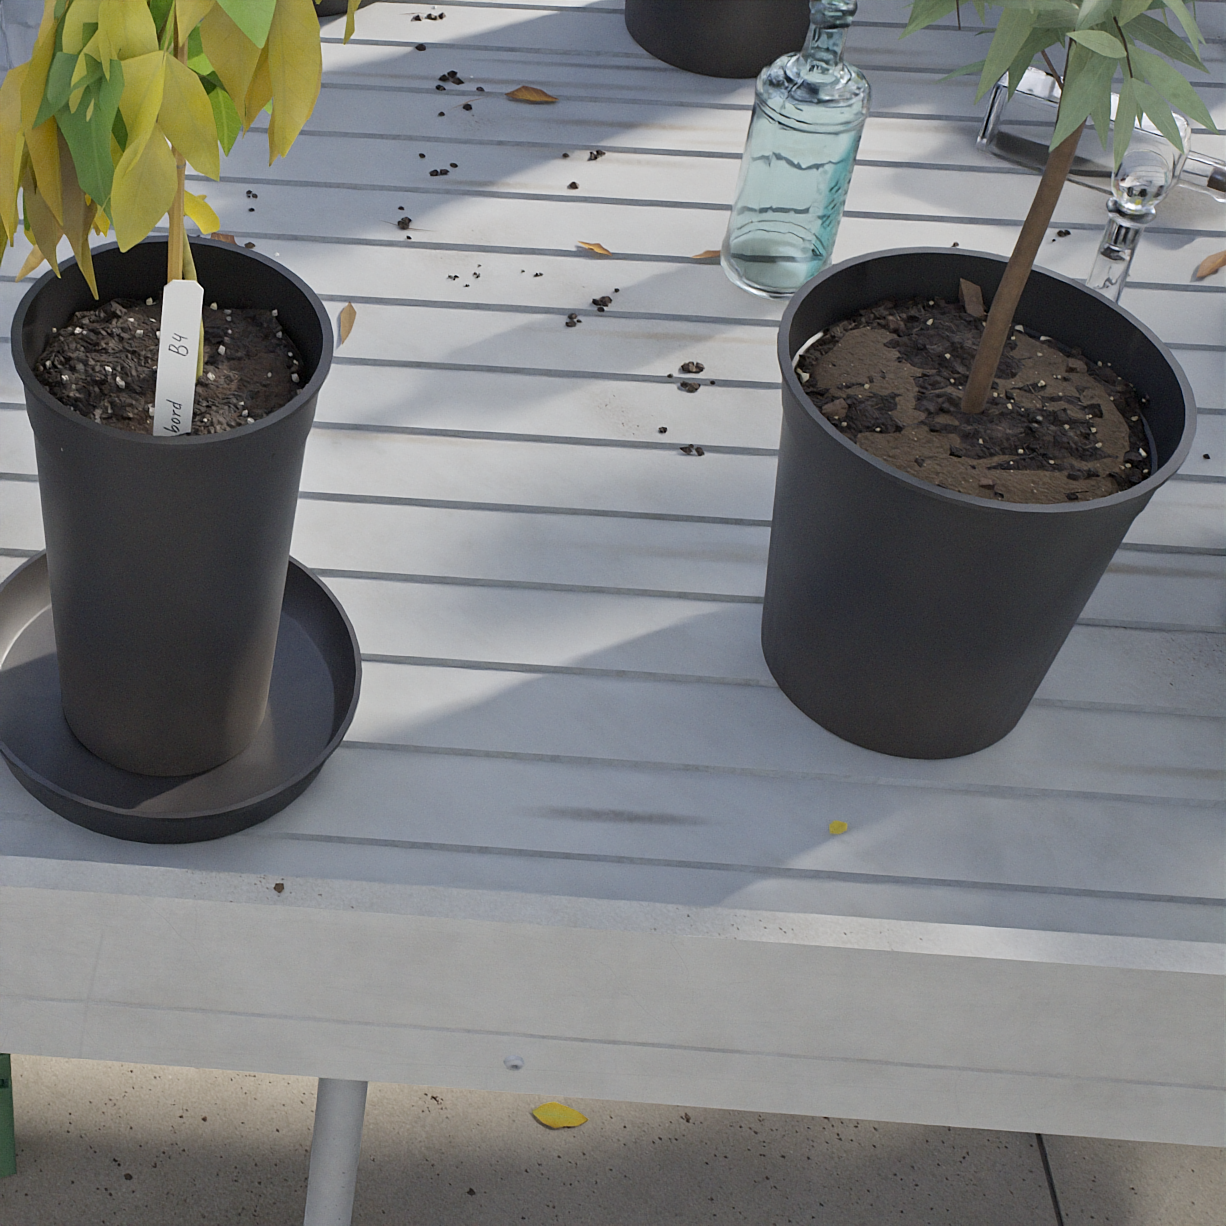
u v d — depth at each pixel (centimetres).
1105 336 116.0
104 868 107.1
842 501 110.1
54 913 107.3
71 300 110.7
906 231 154.4
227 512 104.3
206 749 116.0
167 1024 112.2
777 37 166.4
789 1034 108.5
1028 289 118.2
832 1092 111.2
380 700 121.7
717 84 168.1
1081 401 113.6
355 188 158.2
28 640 124.2
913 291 119.9
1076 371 115.3
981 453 110.3
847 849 114.4
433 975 107.9
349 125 163.6
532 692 122.2
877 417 112.5
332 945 107.1
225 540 105.6
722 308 147.8
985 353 110.1
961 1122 111.9
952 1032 107.4
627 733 120.1
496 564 129.6
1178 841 114.9
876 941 104.3
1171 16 176.1
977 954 103.8
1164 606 127.5
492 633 125.5
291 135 91.3
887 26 175.2
